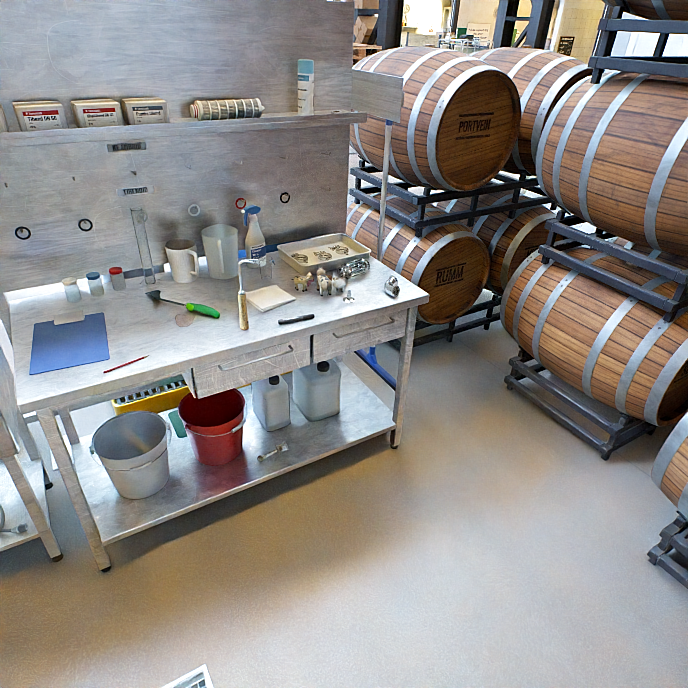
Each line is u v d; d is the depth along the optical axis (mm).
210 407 2303
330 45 2088
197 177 2077
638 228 2047
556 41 12181
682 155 1793
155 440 2155
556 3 15362
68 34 1639
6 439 1614
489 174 2705
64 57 1663
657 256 2763
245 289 2057
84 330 1749
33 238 1880
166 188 2036
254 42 1935
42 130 1570
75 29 1642
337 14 2041
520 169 3005
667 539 1941
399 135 2539
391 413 2539
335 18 2044
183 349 1678
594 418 2502
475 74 2369
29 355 1619
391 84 1990
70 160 1817
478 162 2657
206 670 1684
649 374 2144
